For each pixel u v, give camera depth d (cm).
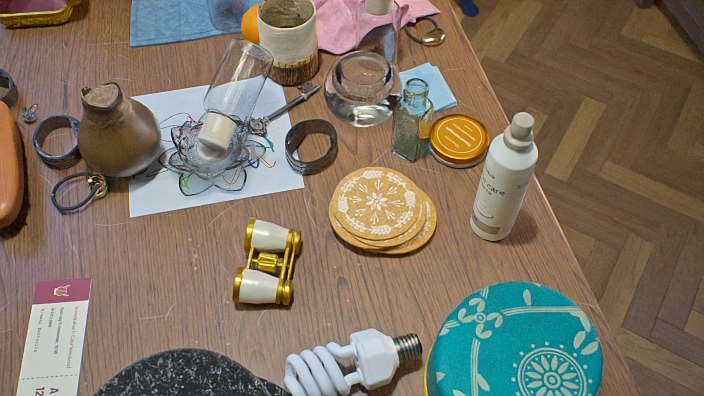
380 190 78.2
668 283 175.9
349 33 96.8
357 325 71.6
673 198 191.6
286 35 84.0
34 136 83.1
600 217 187.6
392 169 83.5
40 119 87.7
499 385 60.9
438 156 83.4
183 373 53.4
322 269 75.4
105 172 78.0
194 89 91.0
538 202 80.9
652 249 181.8
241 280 70.4
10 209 74.7
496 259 76.3
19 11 99.5
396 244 74.6
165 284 74.2
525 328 64.1
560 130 205.7
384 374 64.4
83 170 83.0
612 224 186.3
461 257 76.4
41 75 92.3
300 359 64.0
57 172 82.8
